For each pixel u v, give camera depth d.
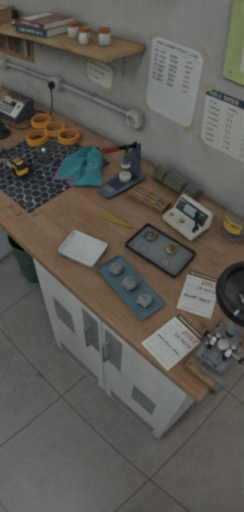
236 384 1.722
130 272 1.107
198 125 1.184
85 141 1.567
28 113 1.689
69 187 1.363
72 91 1.539
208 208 1.296
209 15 0.883
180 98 1.167
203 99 1.102
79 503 1.345
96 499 1.360
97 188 1.361
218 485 1.383
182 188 1.305
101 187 1.340
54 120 1.692
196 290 1.068
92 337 1.253
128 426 1.599
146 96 1.277
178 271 1.109
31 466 1.456
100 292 1.065
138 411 1.407
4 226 1.237
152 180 1.393
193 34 0.968
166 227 1.233
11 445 1.518
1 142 1.577
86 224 1.241
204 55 0.990
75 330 1.364
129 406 1.463
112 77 1.340
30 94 1.843
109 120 1.511
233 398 1.673
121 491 1.387
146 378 1.092
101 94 1.447
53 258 1.146
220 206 1.304
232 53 0.901
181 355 0.934
